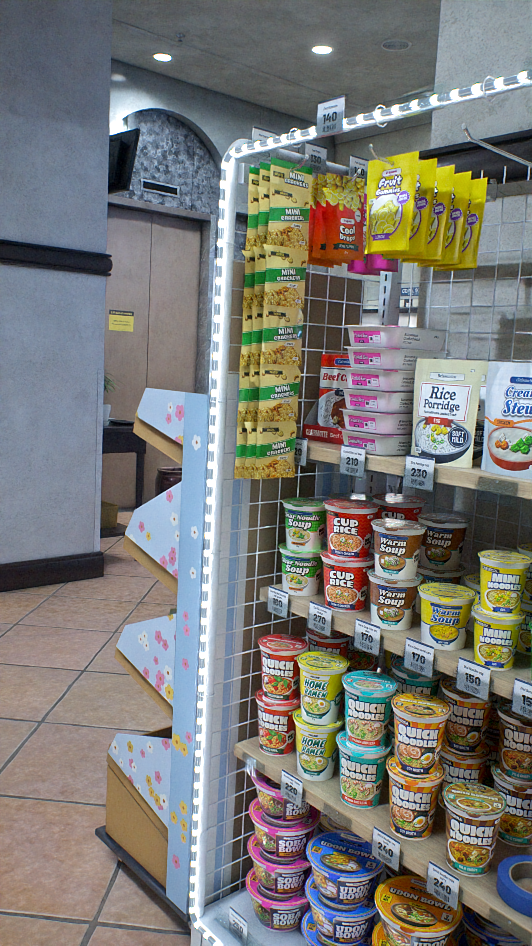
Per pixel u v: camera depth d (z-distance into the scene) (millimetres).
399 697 1326
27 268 3925
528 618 1270
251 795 1738
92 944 1682
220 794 1678
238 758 1697
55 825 2094
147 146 5921
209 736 1562
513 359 1625
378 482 1744
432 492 1796
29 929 1716
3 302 3872
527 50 1568
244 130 6336
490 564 1190
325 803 1402
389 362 1339
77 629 3573
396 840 1275
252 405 1424
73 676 3054
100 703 2832
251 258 1416
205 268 6438
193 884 1597
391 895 1360
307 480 1715
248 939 1558
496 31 1617
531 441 1160
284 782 1475
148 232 6138
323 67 5500
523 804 1278
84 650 3323
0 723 2644
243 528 1618
